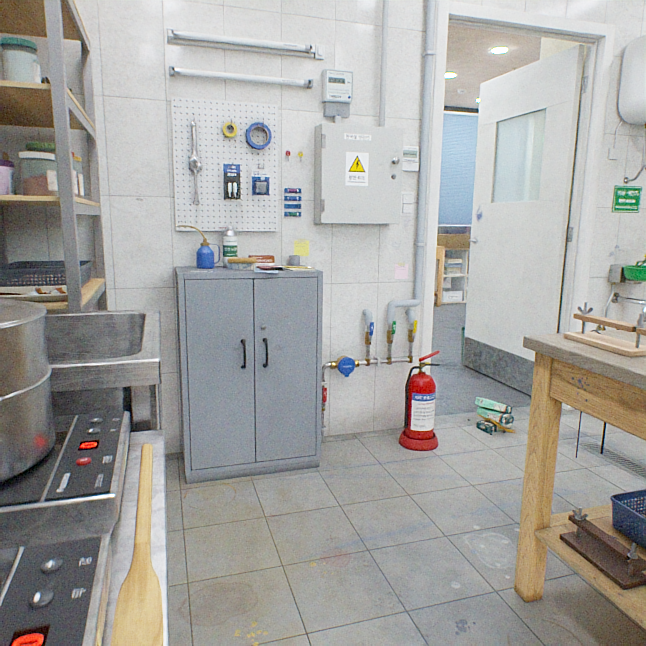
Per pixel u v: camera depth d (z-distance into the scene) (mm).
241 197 2394
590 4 2758
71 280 1519
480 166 3843
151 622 503
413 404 2604
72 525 625
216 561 1746
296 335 2266
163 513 712
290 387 2301
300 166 2469
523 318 3473
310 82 2379
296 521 1984
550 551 1823
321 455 2545
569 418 3070
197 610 1526
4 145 2108
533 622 1497
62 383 951
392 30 2480
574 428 2922
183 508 2064
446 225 7490
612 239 3076
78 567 497
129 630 492
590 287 3092
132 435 967
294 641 1419
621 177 3015
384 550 1816
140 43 2184
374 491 2211
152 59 2207
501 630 1466
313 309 2267
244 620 1490
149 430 1024
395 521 1992
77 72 2137
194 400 2187
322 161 2374
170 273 2385
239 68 2313
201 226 2366
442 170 7330
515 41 4607
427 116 2556
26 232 2187
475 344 4005
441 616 1515
